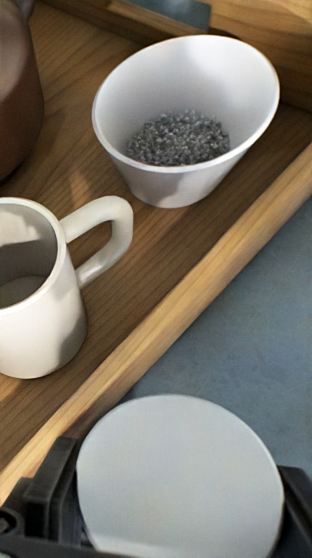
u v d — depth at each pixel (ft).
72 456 0.385
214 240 0.997
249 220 0.868
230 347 0.941
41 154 1.185
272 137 1.050
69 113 1.210
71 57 1.276
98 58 1.252
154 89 1.033
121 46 1.248
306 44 0.964
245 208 1.006
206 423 0.344
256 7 0.978
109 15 1.237
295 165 0.885
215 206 1.024
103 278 1.026
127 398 0.953
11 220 0.854
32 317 0.761
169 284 0.986
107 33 1.275
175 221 1.034
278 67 1.026
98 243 1.059
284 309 0.943
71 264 0.801
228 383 0.918
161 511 0.331
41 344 0.846
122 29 1.239
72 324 0.873
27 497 0.304
